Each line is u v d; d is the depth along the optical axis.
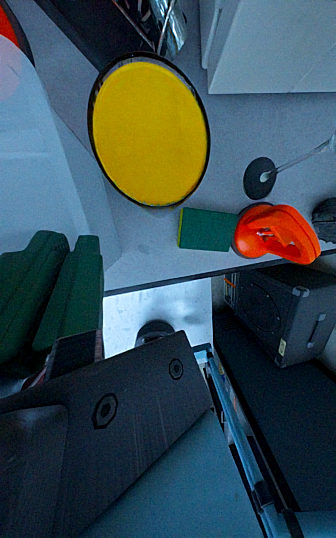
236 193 0.214
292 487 0.412
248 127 0.185
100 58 0.127
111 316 0.392
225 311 1.348
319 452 0.464
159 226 0.212
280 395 0.622
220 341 0.942
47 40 0.131
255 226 0.193
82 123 0.156
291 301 0.549
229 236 0.204
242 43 0.107
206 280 0.404
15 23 0.120
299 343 0.616
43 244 0.059
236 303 1.023
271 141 0.196
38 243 0.058
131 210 0.197
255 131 0.188
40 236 0.061
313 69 0.135
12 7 0.121
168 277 0.247
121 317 0.400
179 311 0.429
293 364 0.676
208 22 0.121
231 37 0.103
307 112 0.191
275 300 0.641
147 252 0.224
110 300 0.373
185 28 0.107
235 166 0.200
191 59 0.152
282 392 0.631
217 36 0.114
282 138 0.197
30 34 0.128
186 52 0.150
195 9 0.140
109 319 0.395
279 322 0.631
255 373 0.722
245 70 0.127
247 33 0.102
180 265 0.243
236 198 0.217
